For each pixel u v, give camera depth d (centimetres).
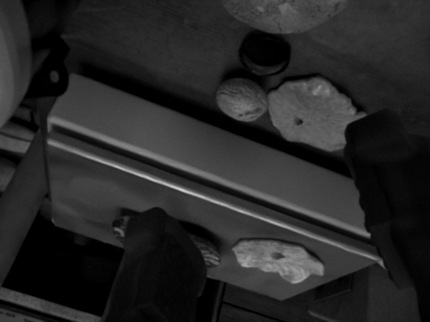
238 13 24.9
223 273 47.3
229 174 33.6
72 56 34.6
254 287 49.0
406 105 30.4
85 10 30.0
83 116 32.2
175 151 33.2
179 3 27.6
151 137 33.1
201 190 32.7
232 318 172.6
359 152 11.2
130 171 31.9
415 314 48.3
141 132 33.1
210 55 30.8
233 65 31.1
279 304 181.1
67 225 46.1
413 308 48.5
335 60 28.5
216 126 37.9
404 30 25.4
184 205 34.6
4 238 81.7
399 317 47.5
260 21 24.9
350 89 30.3
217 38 29.3
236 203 33.1
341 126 32.2
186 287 13.3
